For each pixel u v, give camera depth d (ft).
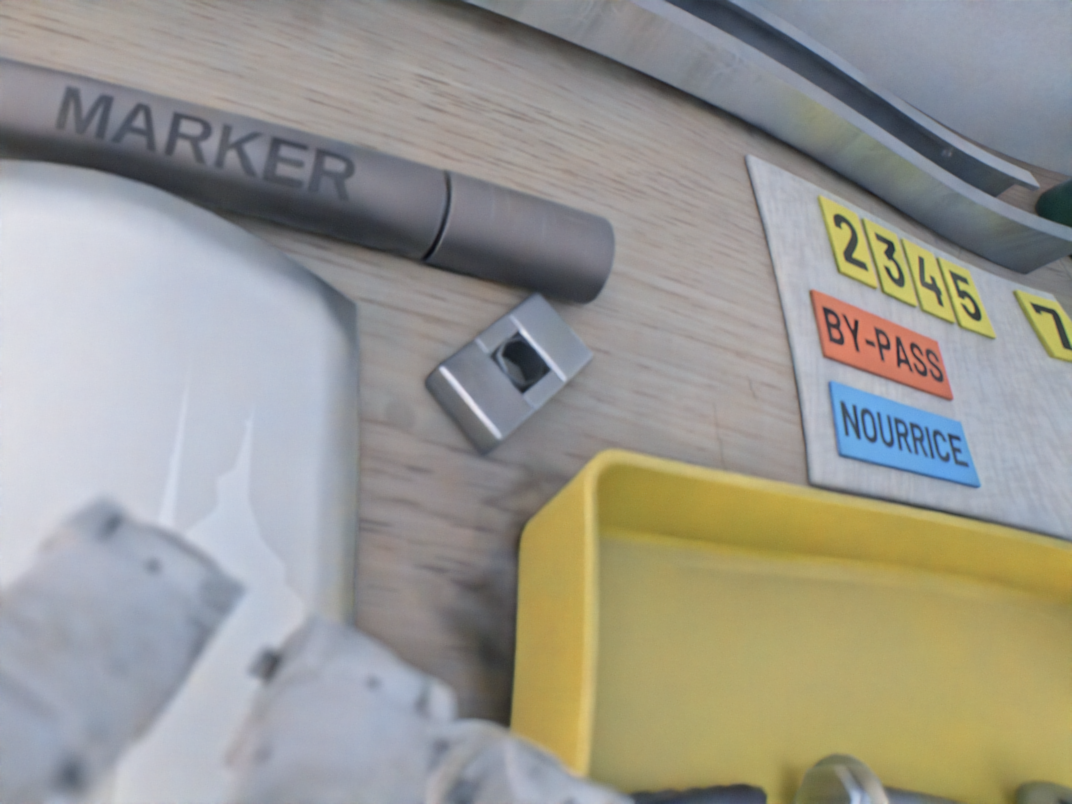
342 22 0.787
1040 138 1.045
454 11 0.828
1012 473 0.639
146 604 0.196
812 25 1.043
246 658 0.440
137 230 0.529
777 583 0.542
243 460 0.493
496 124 0.751
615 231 0.709
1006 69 0.970
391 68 0.765
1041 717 0.505
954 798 0.461
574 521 0.468
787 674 0.502
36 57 0.705
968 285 0.777
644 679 0.495
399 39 0.788
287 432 0.521
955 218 0.802
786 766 0.462
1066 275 0.860
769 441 0.621
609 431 0.603
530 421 0.598
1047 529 0.609
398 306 0.631
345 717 0.188
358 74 0.753
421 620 0.512
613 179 0.743
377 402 0.588
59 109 0.599
